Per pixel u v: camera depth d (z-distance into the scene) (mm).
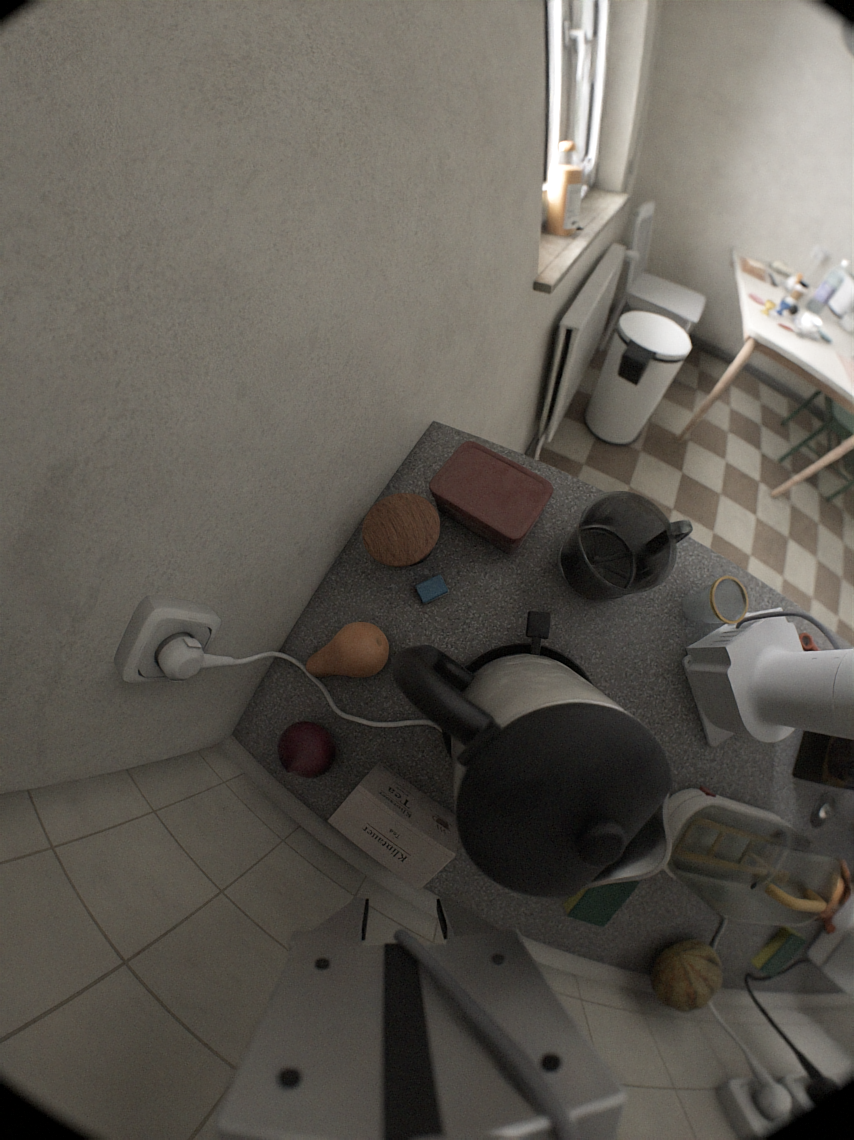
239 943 117
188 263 108
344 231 170
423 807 278
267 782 328
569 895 97
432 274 278
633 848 114
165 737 254
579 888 97
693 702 278
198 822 213
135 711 209
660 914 188
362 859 279
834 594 871
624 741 118
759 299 636
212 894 148
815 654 154
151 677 195
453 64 91
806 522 1014
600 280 764
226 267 127
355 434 331
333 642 331
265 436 231
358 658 310
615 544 348
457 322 375
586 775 115
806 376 589
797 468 1100
